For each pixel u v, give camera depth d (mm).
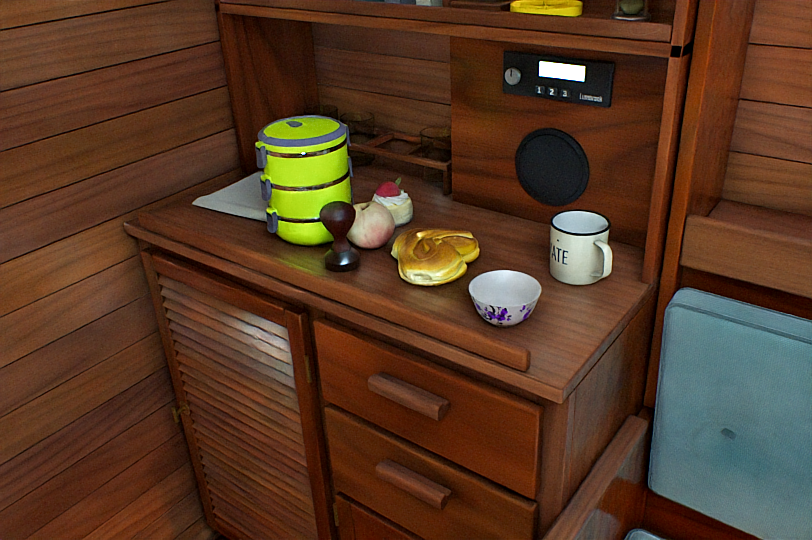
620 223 1168
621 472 1097
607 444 1083
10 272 1188
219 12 1376
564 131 1161
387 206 1256
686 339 1029
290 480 1360
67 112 1198
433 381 989
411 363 1003
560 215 1091
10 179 1151
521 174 1237
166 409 1535
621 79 1070
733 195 1176
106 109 1253
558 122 1161
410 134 1525
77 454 1382
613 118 1102
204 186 1469
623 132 1102
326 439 1255
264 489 1442
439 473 1066
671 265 1060
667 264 1063
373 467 1165
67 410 1341
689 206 1026
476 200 1326
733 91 1067
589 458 1022
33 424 1291
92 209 1280
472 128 1266
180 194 1426
